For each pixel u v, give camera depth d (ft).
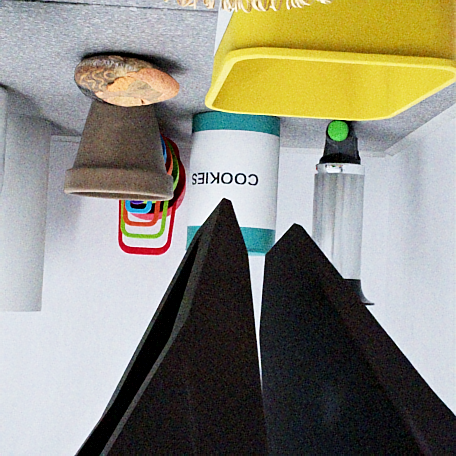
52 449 4.026
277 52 1.185
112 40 2.333
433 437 0.387
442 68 1.217
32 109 3.412
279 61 1.601
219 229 0.457
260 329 0.504
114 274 4.068
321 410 0.439
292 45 1.195
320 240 3.284
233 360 0.364
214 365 0.355
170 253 4.078
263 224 3.247
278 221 4.096
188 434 0.314
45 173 3.649
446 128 3.192
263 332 0.500
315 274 0.465
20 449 4.023
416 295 3.506
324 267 0.476
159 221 4.083
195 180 3.285
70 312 4.056
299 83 1.606
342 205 3.263
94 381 4.044
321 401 0.440
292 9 1.200
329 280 0.466
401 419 0.387
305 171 4.109
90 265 4.067
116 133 3.012
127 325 4.059
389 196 4.098
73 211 4.077
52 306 4.055
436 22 1.223
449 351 3.024
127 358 4.052
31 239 3.568
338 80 1.613
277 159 3.325
